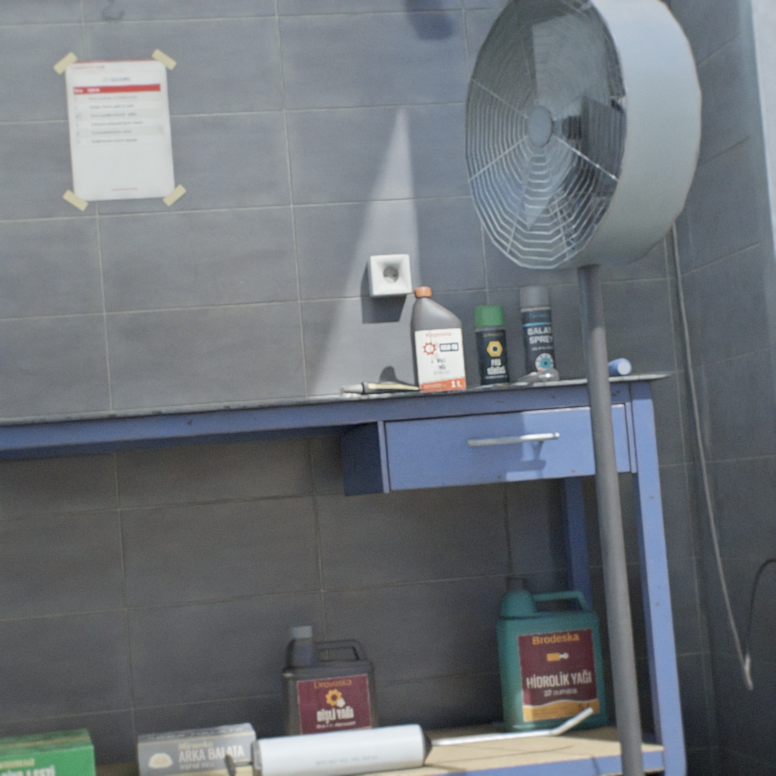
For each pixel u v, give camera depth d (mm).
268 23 3865
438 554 3841
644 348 3951
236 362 3799
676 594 3922
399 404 3230
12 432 3113
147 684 3718
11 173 3750
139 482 3746
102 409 3745
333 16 3890
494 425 3256
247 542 3775
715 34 3634
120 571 3726
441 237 3894
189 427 3164
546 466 3267
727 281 3662
